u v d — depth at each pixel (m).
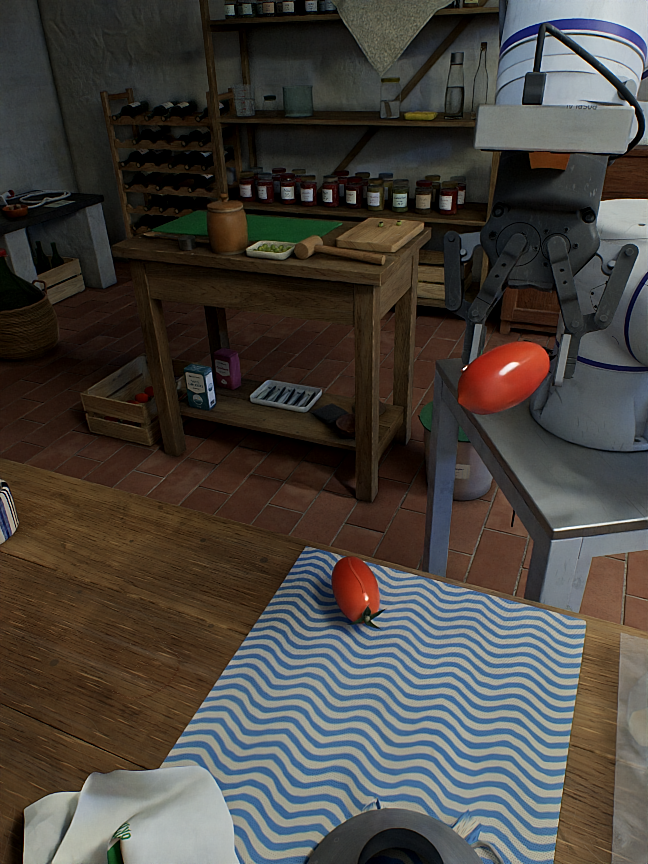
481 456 0.939
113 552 0.741
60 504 0.821
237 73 3.646
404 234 1.969
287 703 0.566
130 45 3.818
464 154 3.381
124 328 3.581
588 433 0.854
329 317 1.909
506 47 0.456
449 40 3.146
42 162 4.179
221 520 0.784
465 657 0.601
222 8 3.504
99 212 3.990
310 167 3.745
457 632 0.626
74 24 3.893
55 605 0.674
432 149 3.432
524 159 0.450
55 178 4.297
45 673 0.602
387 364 3.094
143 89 3.923
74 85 4.097
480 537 2.033
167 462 2.442
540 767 0.510
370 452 2.088
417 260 2.151
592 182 0.447
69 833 0.443
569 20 0.421
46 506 0.818
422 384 2.910
